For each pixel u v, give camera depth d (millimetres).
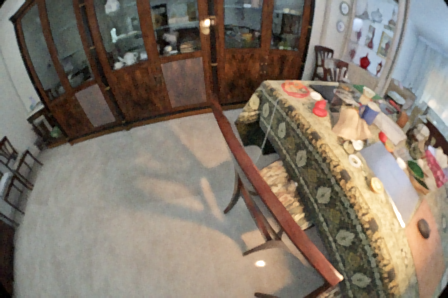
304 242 143
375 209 258
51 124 1549
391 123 532
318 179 469
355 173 351
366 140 426
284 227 159
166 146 1491
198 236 895
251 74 1614
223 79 1587
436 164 220
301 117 542
